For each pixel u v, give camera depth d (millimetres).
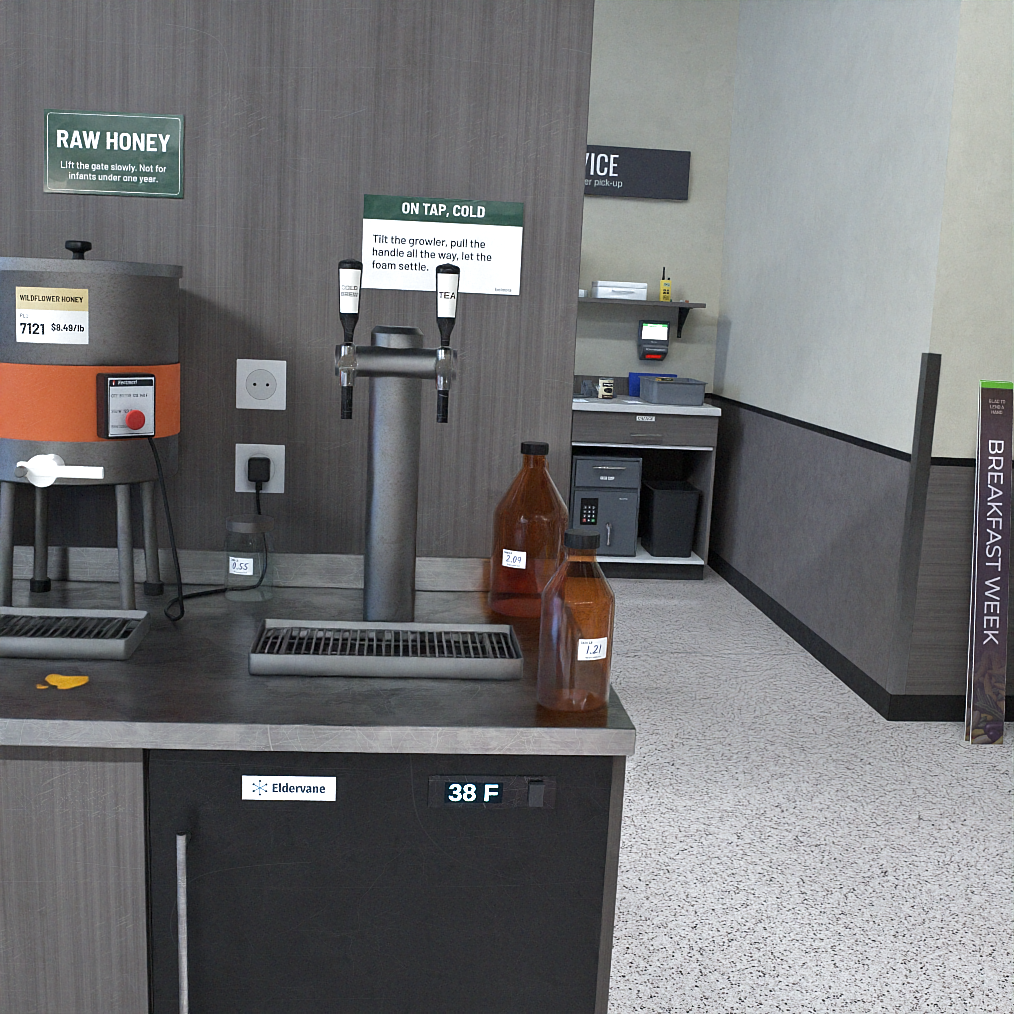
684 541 6159
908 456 4045
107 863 1391
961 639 4106
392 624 1693
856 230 4572
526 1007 1467
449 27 1859
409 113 1877
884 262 4297
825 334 4883
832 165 4845
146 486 1850
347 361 1572
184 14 1820
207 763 1374
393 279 1919
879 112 4367
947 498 4009
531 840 1427
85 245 1697
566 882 1441
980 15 3733
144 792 1385
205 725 1346
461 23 1860
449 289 1563
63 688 1430
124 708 1374
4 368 1603
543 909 1445
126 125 1840
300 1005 1439
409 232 1908
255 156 1868
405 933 1434
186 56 1832
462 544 2010
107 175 1850
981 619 3935
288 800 1391
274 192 1881
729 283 6338
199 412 1932
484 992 1458
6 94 1817
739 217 6180
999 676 3940
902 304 4133
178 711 1374
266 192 1879
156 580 1888
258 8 1829
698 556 6233
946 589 4068
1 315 1596
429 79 1871
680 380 6381
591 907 1450
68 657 1540
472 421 1974
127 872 1395
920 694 4129
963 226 3851
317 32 1843
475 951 1447
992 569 3940
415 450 1692
